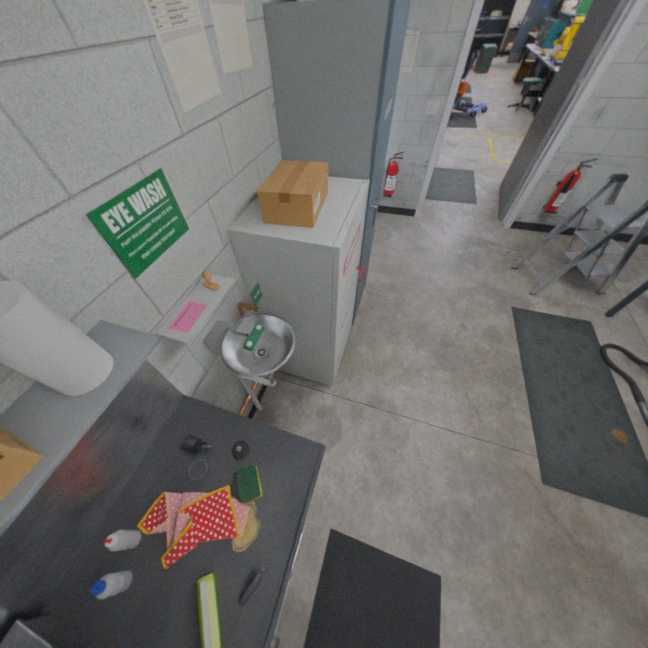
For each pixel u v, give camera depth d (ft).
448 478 5.219
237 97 3.264
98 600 2.326
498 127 17.506
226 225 3.627
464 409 6.047
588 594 4.146
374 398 6.323
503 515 4.813
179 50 2.393
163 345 3.015
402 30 3.964
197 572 2.406
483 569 4.385
